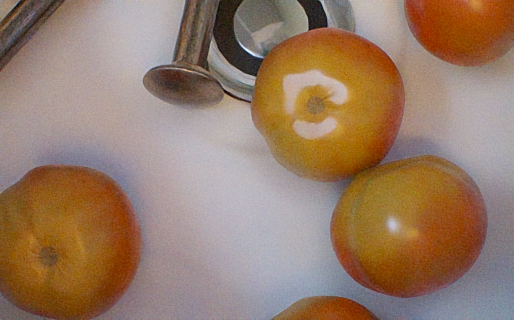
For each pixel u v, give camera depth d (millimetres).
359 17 620
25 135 596
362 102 534
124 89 605
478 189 537
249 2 619
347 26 617
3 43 586
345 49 541
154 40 614
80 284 514
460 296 570
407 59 612
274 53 554
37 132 596
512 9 552
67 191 517
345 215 529
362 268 522
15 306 566
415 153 595
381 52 550
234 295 569
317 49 541
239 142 596
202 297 569
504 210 585
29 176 526
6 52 588
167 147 594
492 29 552
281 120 544
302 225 581
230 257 576
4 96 603
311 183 589
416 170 520
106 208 519
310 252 577
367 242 514
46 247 514
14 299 524
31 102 602
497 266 575
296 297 569
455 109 603
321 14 620
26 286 515
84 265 512
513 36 563
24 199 517
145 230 580
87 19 618
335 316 498
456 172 532
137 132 597
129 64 610
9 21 589
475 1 547
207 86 571
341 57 538
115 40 614
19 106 601
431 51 577
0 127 597
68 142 595
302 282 572
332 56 538
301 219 582
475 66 578
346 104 533
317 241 579
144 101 603
